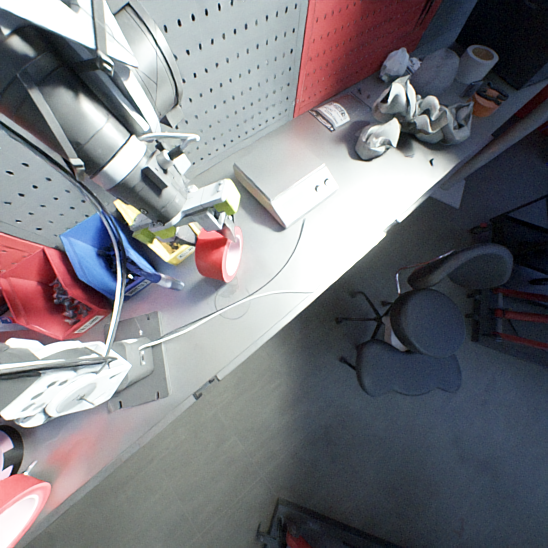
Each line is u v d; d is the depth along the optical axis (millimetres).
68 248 278
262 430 1094
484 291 1276
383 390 786
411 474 1033
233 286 336
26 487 222
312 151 420
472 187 1578
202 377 296
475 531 960
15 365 110
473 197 1549
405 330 696
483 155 1217
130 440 271
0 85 69
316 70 374
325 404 1133
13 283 269
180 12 196
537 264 1174
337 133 437
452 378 795
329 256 352
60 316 301
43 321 271
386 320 972
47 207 257
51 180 237
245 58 275
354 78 467
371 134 395
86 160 102
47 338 309
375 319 1054
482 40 499
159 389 282
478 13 477
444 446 1070
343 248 356
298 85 377
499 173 1626
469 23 503
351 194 390
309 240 360
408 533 960
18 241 264
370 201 386
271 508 990
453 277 682
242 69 285
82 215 300
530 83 485
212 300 329
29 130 86
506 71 491
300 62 340
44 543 933
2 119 174
